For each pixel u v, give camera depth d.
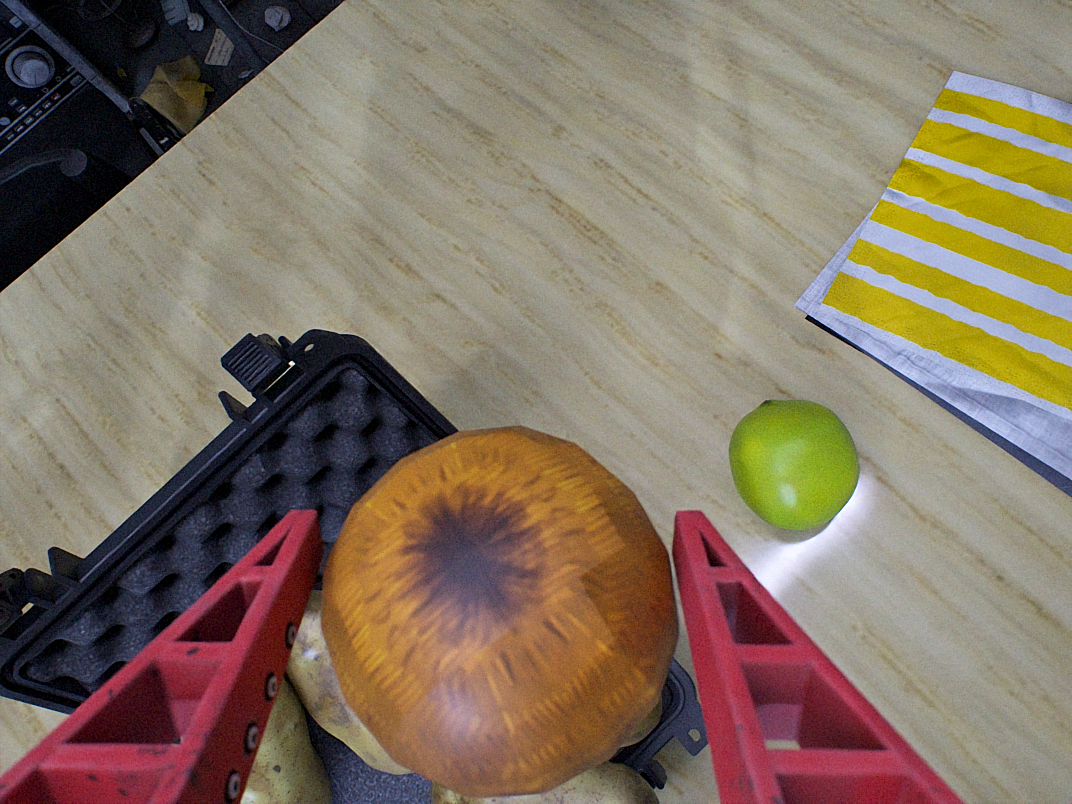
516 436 0.123
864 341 0.490
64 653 0.346
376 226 0.598
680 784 0.443
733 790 0.087
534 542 0.107
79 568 0.327
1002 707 0.421
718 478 0.488
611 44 0.601
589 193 0.567
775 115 0.553
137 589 0.340
